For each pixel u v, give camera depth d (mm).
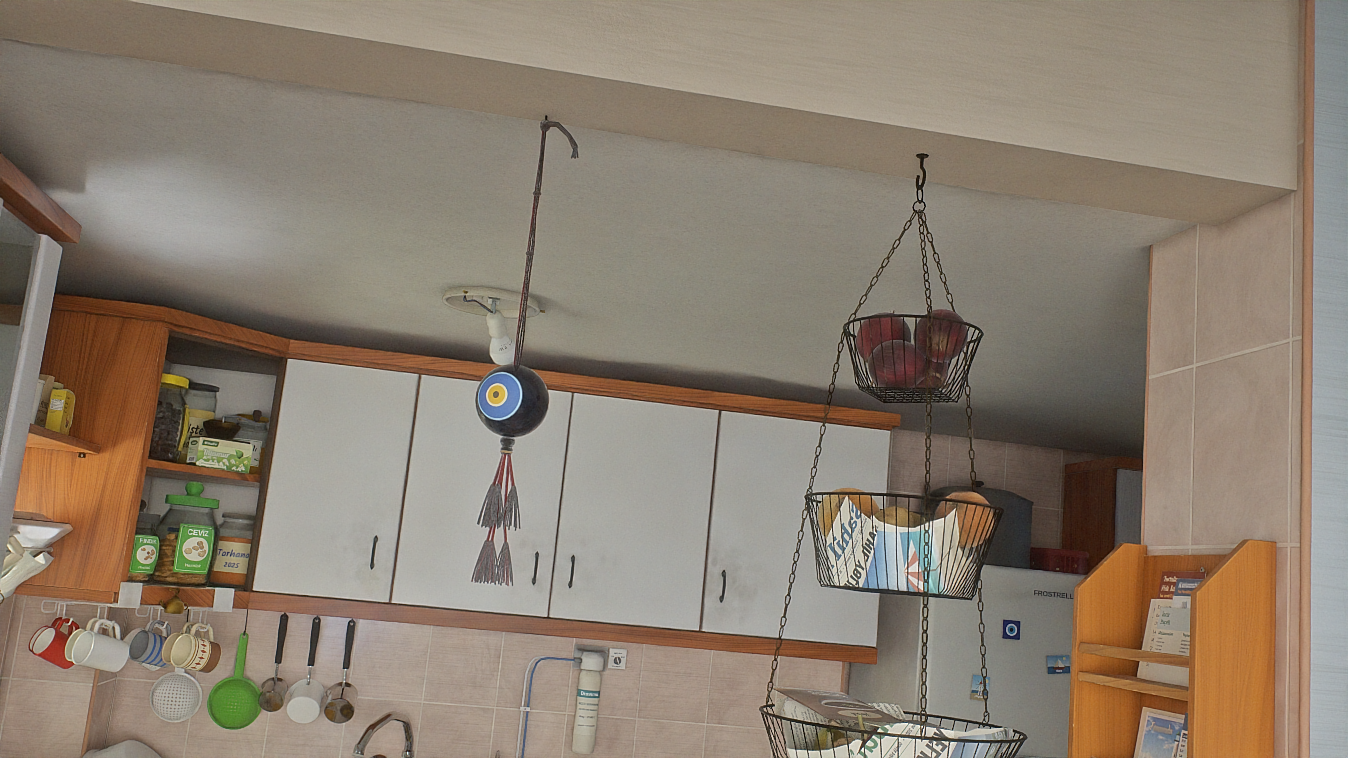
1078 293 2145
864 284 2224
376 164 1809
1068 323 2368
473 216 2031
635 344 3000
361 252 2347
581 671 3446
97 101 1656
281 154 1805
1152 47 1510
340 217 2115
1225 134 1510
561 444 3201
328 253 2380
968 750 1298
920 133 1451
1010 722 3246
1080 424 3560
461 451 3153
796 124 1460
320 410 3106
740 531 3251
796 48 1425
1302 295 1479
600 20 1388
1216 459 1611
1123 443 3849
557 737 3407
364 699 3332
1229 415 1595
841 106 1424
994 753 1337
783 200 1794
